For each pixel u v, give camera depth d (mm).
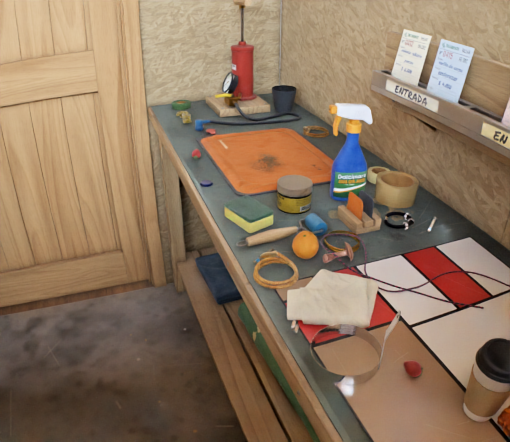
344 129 1452
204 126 1514
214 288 1804
